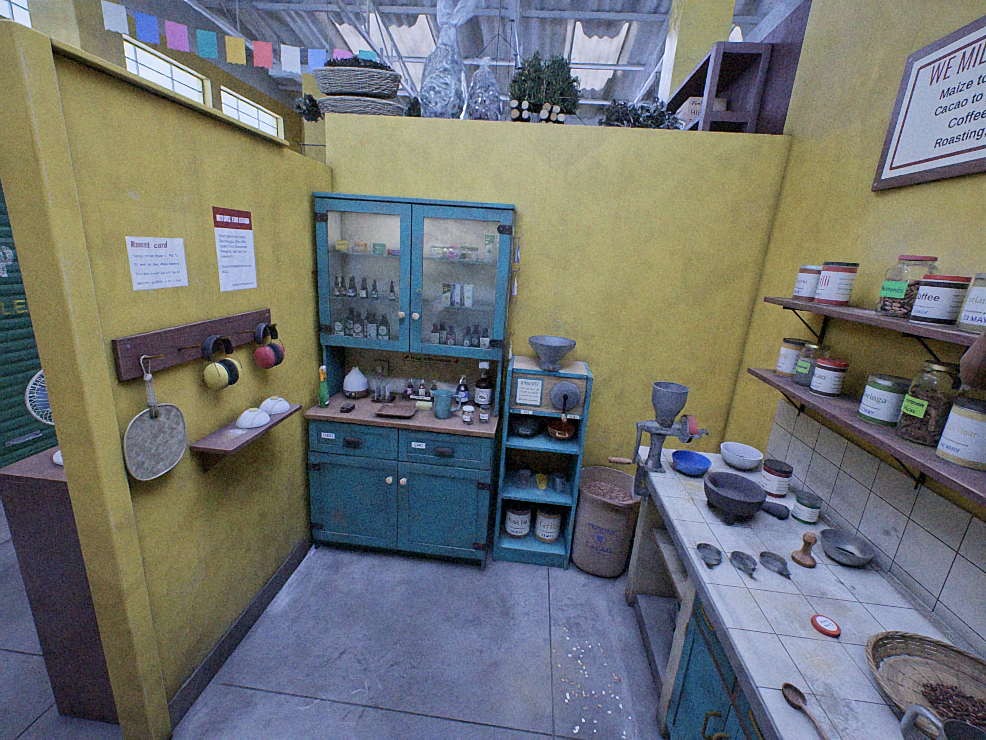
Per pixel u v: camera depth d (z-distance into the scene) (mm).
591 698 1729
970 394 1127
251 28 7111
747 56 2381
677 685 1498
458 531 2304
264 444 1922
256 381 1823
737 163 2111
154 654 1381
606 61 7194
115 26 3457
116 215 1157
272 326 1812
